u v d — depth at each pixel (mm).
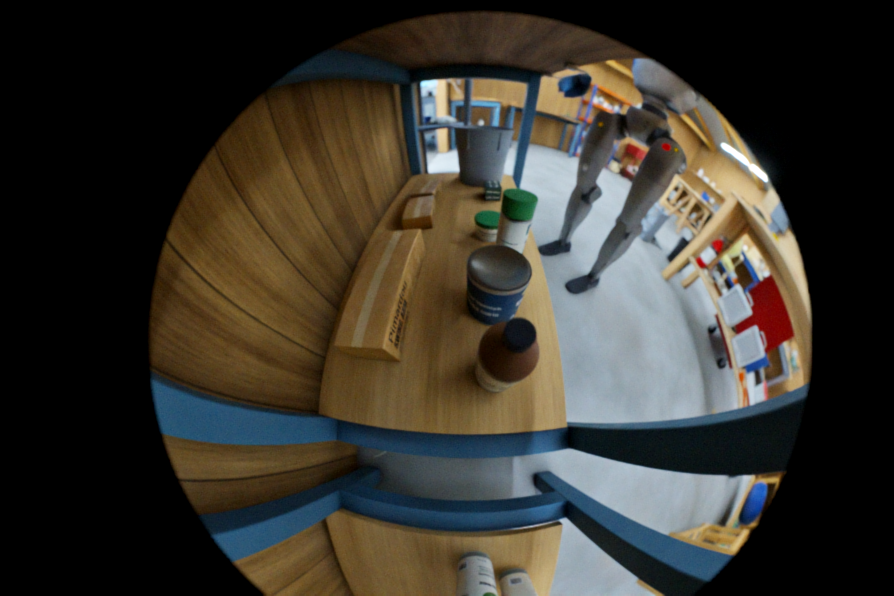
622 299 739
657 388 580
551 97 1126
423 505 270
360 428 302
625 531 113
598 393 570
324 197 258
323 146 162
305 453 245
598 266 611
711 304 913
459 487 447
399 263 327
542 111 1243
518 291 273
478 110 1591
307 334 305
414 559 184
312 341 322
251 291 141
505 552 205
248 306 139
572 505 244
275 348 210
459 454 301
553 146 2210
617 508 396
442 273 419
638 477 440
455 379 332
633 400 561
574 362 608
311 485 225
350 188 340
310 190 204
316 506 158
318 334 344
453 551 203
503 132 380
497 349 186
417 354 345
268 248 157
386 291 301
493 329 205
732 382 600
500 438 315
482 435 316
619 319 692
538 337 371
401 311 327
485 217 425
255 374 157
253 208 88
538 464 481
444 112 967
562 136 1897
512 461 484
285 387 230
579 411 546
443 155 1461
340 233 368
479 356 206
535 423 309
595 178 407
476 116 1721
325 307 365
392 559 175
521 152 578
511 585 133
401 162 589
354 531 192
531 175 1252
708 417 76
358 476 342
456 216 514
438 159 1381
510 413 315
